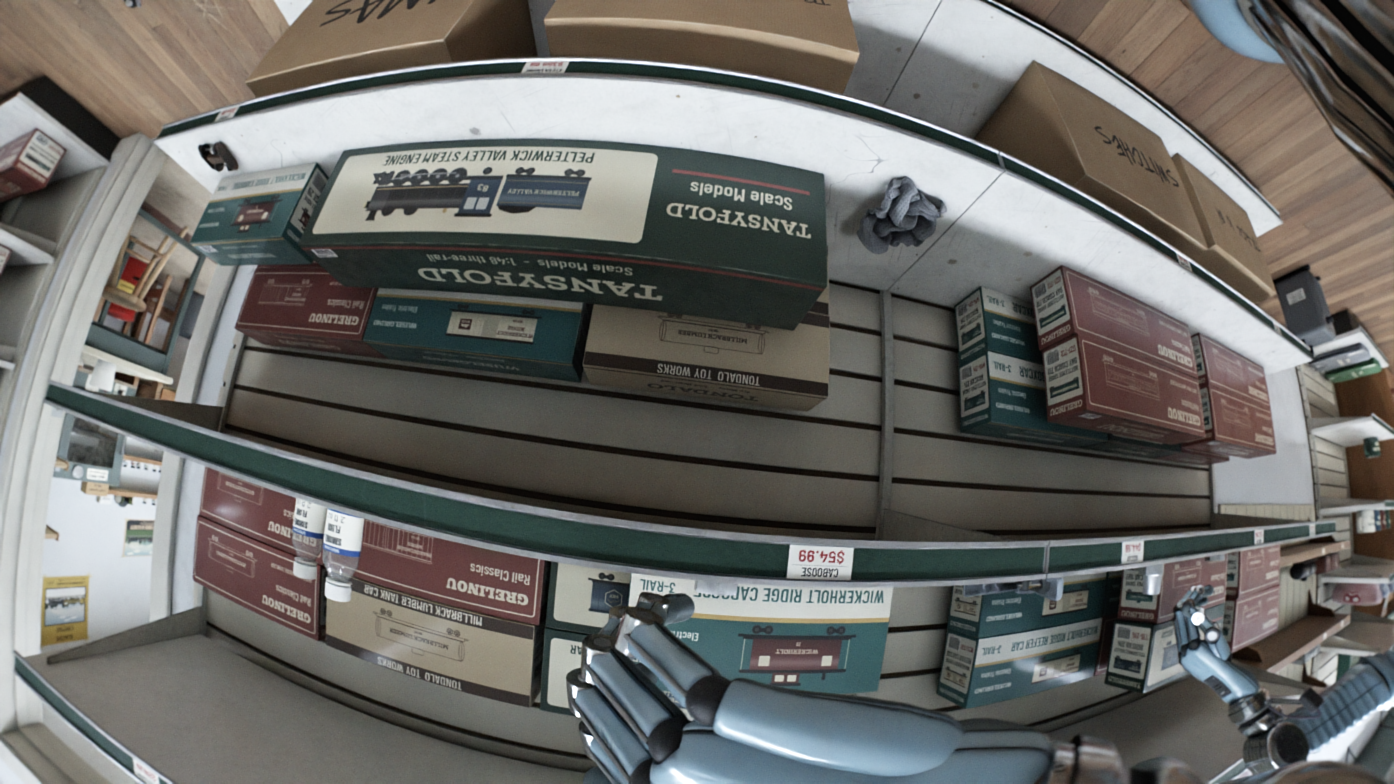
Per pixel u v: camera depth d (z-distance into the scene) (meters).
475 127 0.452
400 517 0.286
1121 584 0.526
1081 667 0.533
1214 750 0.332
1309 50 0.136
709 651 0.396
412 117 0.423
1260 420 0.557
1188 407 0.525
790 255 0.465
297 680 0.514
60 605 1.104
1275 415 0.900
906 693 0.610
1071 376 0.526
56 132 0.476
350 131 0.428
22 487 0.480
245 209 0.448
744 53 0.474
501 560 0.512
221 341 0.636
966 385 0.686
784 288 0.480
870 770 0.100
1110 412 0.495
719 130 0.453
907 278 0.690
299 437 0.609
